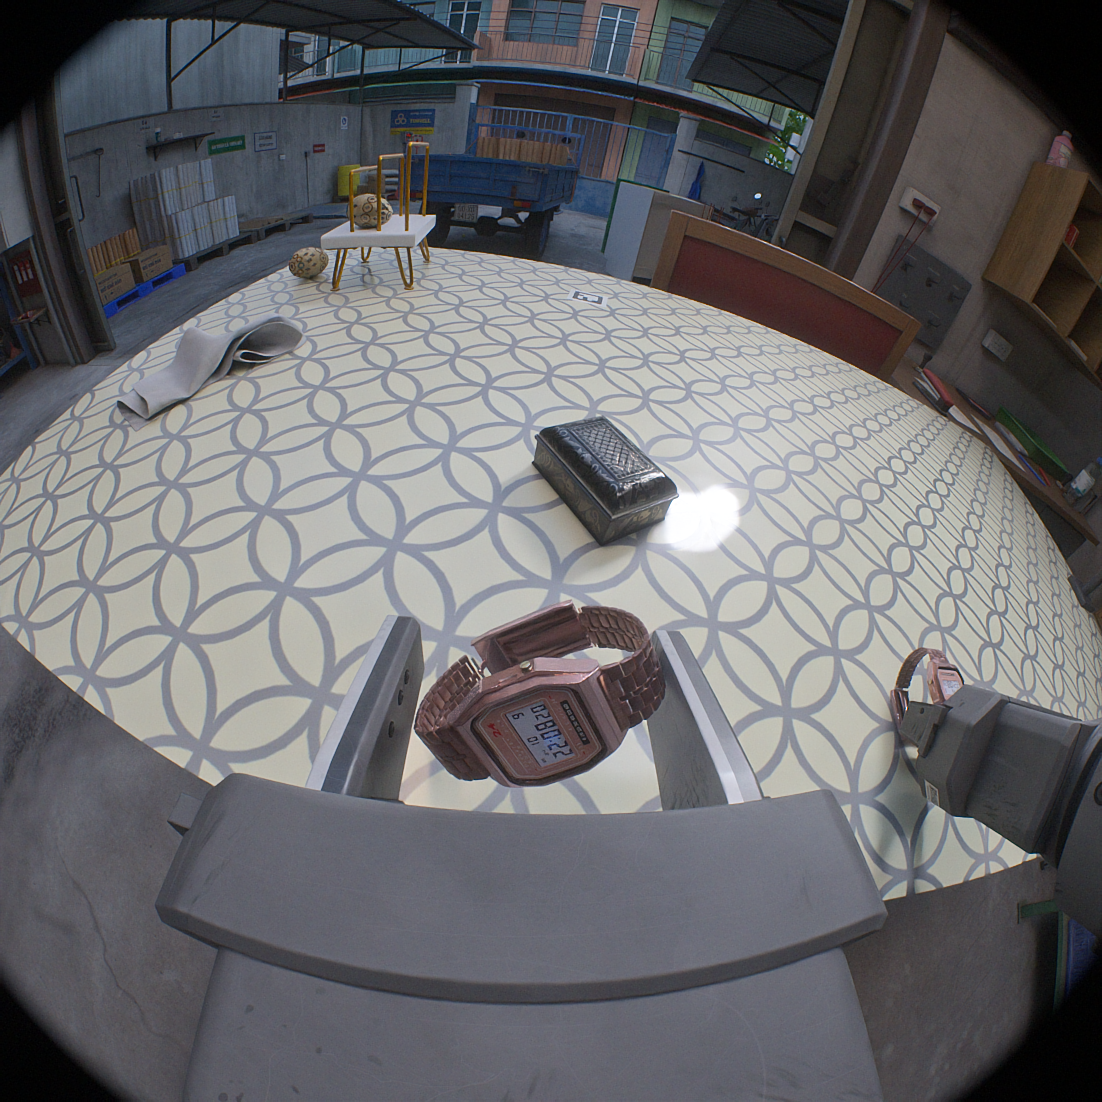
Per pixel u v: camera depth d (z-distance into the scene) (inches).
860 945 24.43
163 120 78.12
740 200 212.11
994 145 16.51
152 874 21.15
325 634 7.40
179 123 86.53
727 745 2.93
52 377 62.68
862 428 17.54
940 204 26.10
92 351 67.57
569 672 3.42
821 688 8.17
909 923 25.11
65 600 6.33
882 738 7.49
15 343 60.63
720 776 2.66
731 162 193.26
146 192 86.42
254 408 11.30
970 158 19.69
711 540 10.46
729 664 8.28
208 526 8.38
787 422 15.70
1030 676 9.24
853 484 13.79
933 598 10.70
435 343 15.01
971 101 14.07
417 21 107.63
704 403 15.12
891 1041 16.22
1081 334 23.49
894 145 23.54
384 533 9.06
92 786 23.47
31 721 24.02
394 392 12.53
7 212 25.66
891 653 9.04
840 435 16.26
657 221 108.57
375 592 8.13
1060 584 14.00
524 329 16.85
